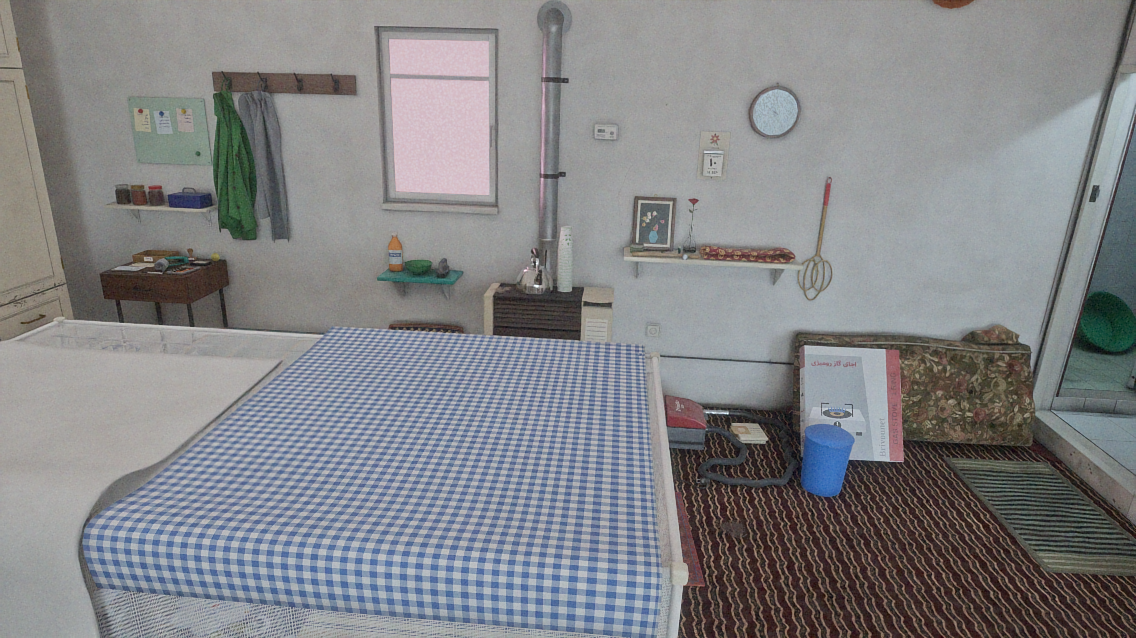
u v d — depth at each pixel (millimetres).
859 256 3621
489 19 3395
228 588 1144
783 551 2727
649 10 3321
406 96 3600
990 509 3042
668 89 3432
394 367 1868
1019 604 2466
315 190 3752
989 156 3404
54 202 3903
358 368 1853
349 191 3738
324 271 3901
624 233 3687
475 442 1490
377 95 3561
